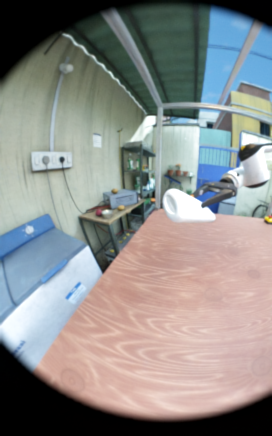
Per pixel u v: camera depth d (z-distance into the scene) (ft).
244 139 5.322
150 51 0.900
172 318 0.645
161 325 0.580
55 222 1.655
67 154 1.619
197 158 6.697
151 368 0.235
